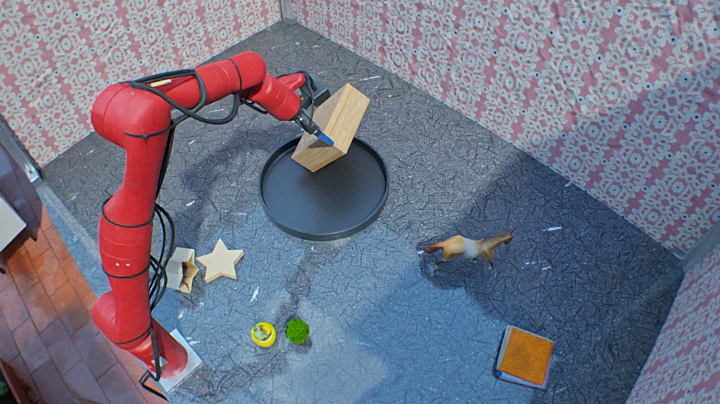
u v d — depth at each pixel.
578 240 1.230
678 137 0.983
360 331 1.082
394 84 1.636
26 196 2.359
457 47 1.366
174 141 1.473
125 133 0.560
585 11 0.980
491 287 1.148
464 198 1.322
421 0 1.345
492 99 1.398
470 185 1.351
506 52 1.242
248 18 1.778
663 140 1.023
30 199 2.345
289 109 0.973
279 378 1.011
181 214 1.292
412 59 1.549
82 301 1.968
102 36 1.330
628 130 1.091
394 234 1.249
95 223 1.272
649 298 1.110
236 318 1.101
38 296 1.971
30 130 1.302
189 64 1.693
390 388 0.997
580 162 1.285
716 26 0.754
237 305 1.122
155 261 0.781
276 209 1.294
